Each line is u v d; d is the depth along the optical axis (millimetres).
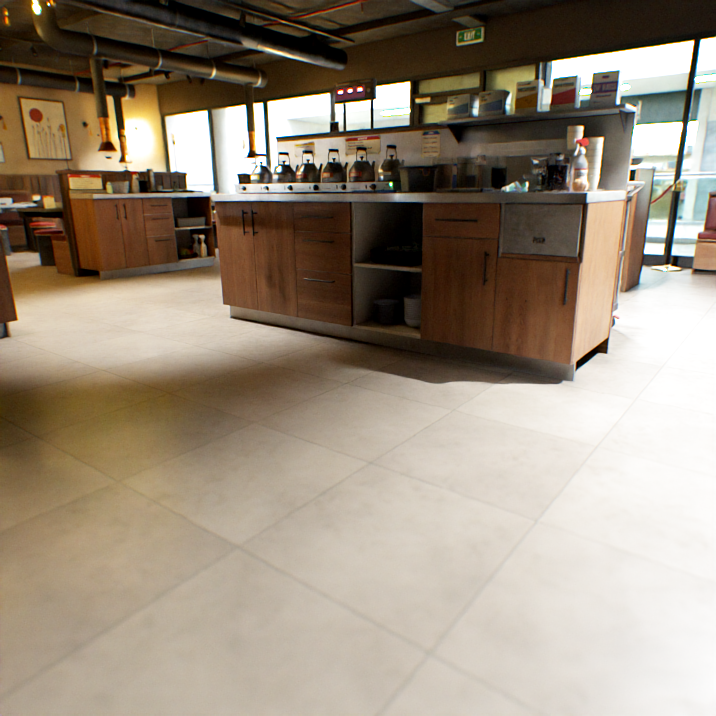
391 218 3606
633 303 4589
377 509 1685
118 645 1193
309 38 7921
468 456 2011
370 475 1885
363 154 3910
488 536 1550
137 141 11345
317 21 7247
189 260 6854
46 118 9928
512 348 2863
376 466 1946
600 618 1253
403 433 2205
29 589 1365
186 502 1735
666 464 1939
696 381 2754
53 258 7271
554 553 1475
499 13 7003
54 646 1193
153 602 1316
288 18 6996
